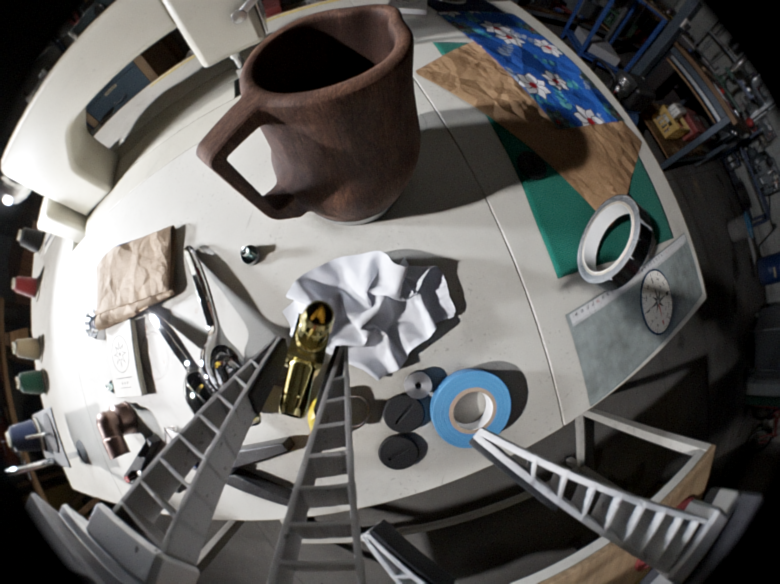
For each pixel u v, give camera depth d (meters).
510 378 0.258
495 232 0.278
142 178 0.291
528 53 0.324
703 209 1.146
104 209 0.285
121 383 0.232
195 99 0.311
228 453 0.060
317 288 0.263
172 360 0.256
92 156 0.223
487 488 0.929
